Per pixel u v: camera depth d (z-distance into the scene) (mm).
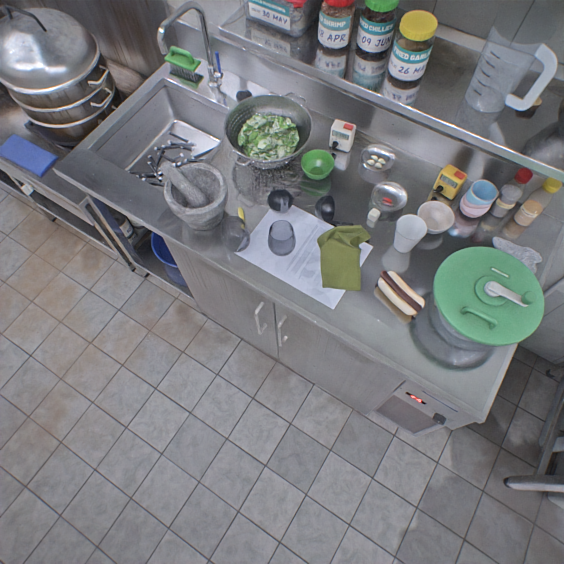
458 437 1864
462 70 1045
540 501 1761
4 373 2010
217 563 1684
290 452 1848
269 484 1797
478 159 1312
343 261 1262
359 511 1751
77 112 1609
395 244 1265
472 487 1782
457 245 1288
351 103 1413
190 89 1578
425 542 1703
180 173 1219
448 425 1292
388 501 1765
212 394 1955
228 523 1740
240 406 1931
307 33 1110
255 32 1115
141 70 1931
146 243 2084
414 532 1718
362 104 1391
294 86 1493
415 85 1026
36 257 2267
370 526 1728
